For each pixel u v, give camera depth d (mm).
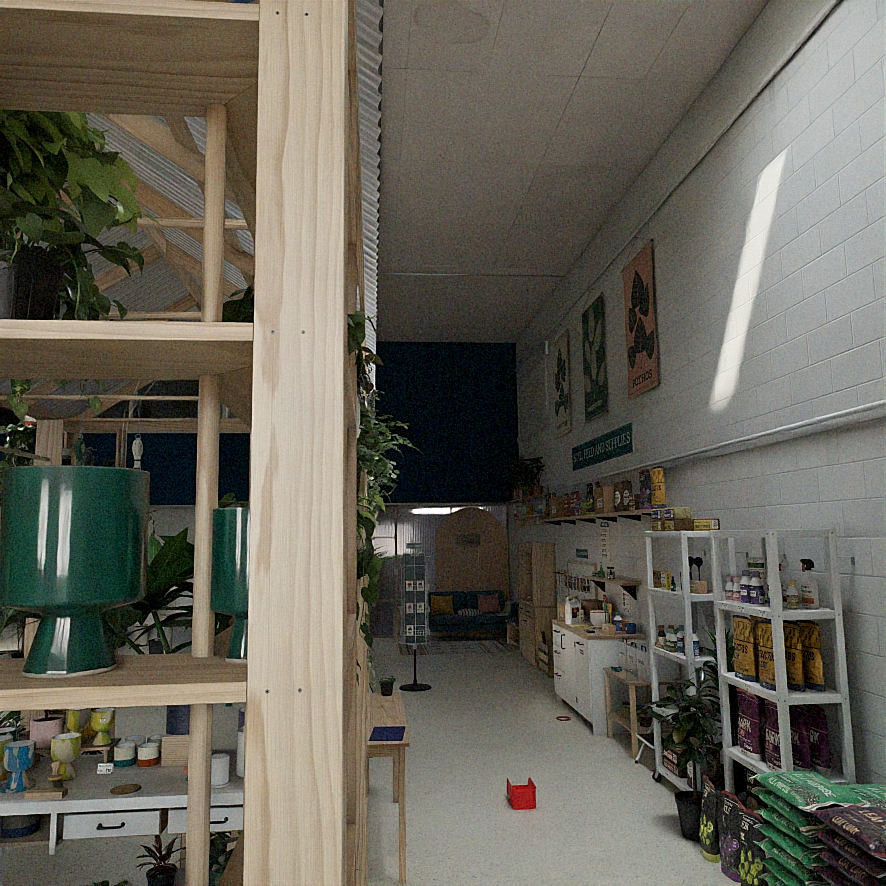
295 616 691
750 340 5035
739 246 5182
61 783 3322
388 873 4071
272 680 682
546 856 4256
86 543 704
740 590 4293
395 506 13854
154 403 15868
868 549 3843
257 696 678
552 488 10401
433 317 11617
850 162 3980
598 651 6913
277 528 700
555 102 5873
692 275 5942
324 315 730
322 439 714
